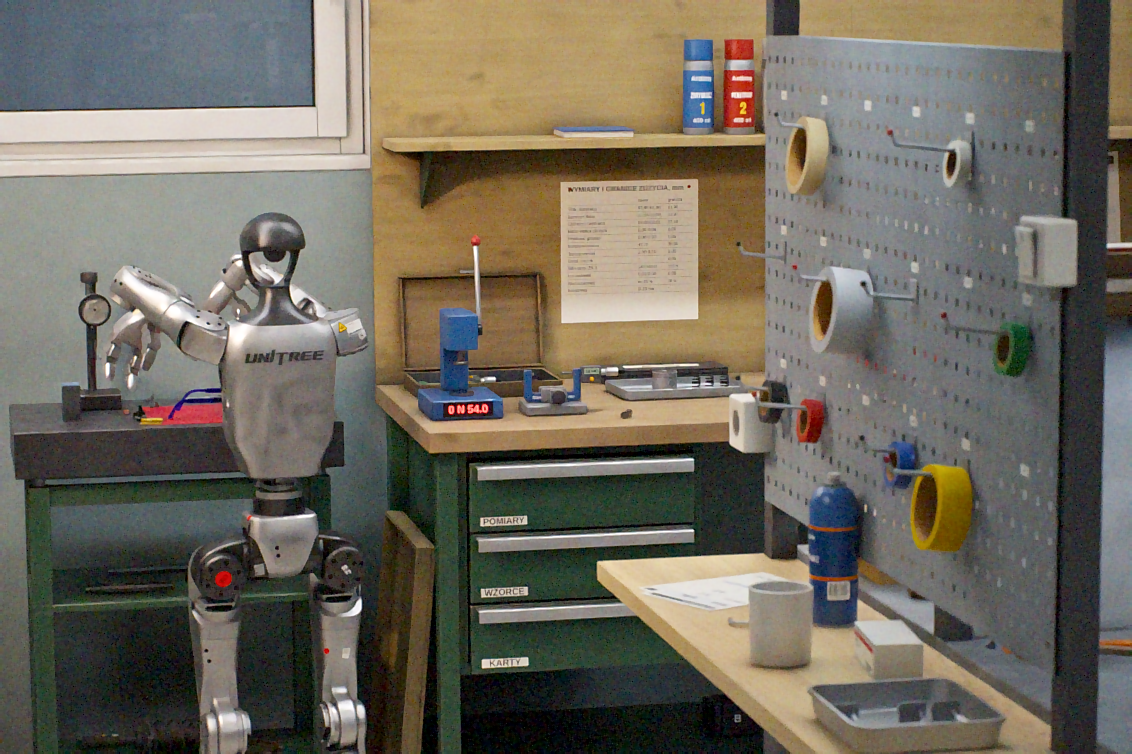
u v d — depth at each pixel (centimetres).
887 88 364.7
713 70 611.2
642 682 639.7
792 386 410.5
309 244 611.8
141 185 602.9
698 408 578.3
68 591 572.4
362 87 617.7
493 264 616.9
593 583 561.4
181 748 589.6
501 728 615.5
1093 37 305.3
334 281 613.9
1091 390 310.4
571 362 623.2
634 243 622.6
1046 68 311.9
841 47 382.7
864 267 375.6
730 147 624.3
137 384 560.1
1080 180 307.1
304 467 537.4
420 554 568.1
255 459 534.0
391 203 610.7
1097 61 305.7
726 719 606.2
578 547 556.3
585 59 615.2
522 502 556.3
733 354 630.5
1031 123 316.6
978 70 332.4
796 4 415.7
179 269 606.8
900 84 359.7
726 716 606.1
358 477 620.5
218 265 608.4
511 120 613.7
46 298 601.9
